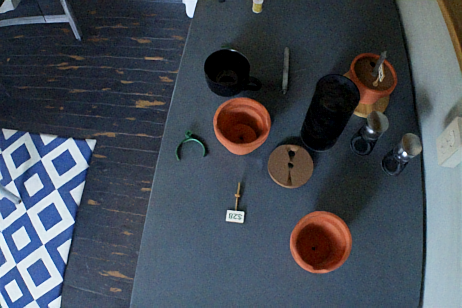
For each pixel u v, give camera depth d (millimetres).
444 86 856
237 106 920
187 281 820
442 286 720
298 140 965
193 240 859
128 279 1633
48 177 1824
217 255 846
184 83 1033
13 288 1571
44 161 1861
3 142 1906
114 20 2268
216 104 1006
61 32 2241
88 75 2089
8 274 1600
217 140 963
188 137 954
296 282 820
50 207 1759
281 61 1067
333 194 906
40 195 1783
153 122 1961
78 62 2131
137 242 1706
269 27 1122
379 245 853
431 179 900
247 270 832
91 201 1782
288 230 870
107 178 1832
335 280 821
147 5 2320
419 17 1016
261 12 1148
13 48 2206
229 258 843
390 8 1183
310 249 844
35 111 1993
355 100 814
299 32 1116
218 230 870
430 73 948
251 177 923
